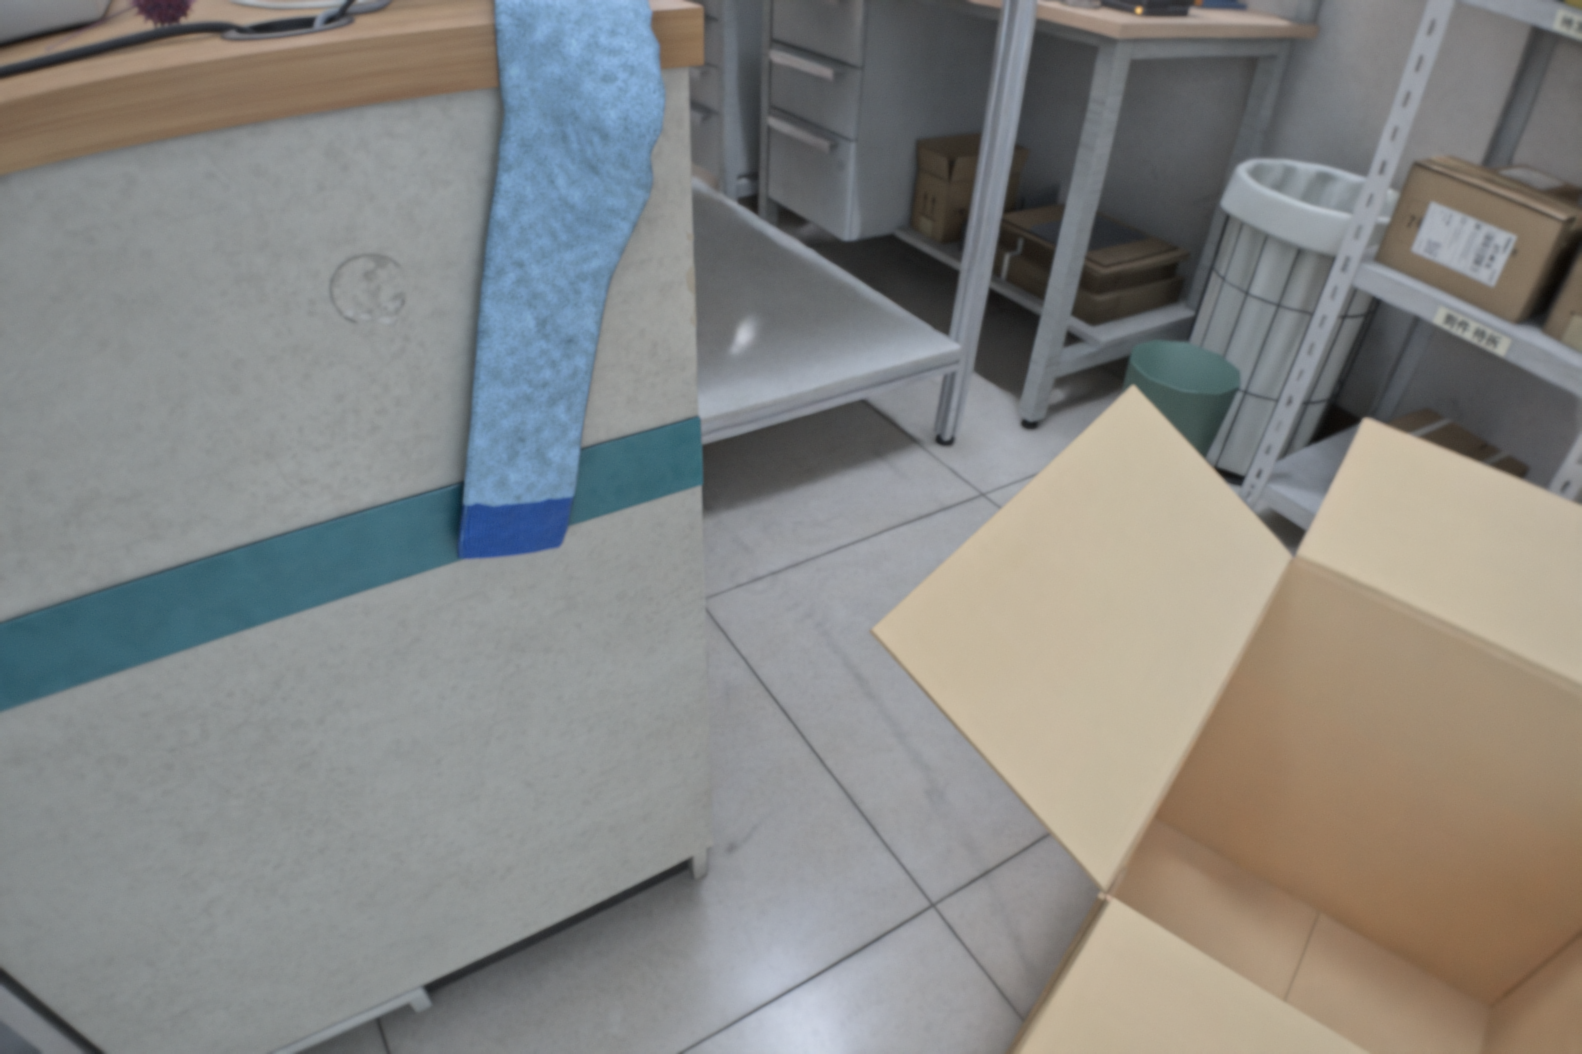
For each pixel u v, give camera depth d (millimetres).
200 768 563
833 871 1062
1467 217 1134
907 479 1703
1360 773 899
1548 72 1259
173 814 572
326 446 490
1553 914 815
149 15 410
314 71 373
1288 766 955
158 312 403
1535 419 1469
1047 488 729
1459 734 805
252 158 388
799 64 2064
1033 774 583
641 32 414
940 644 603
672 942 986
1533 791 778
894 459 1755
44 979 585
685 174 511
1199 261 1893
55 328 380
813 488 1669
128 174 363
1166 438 839
